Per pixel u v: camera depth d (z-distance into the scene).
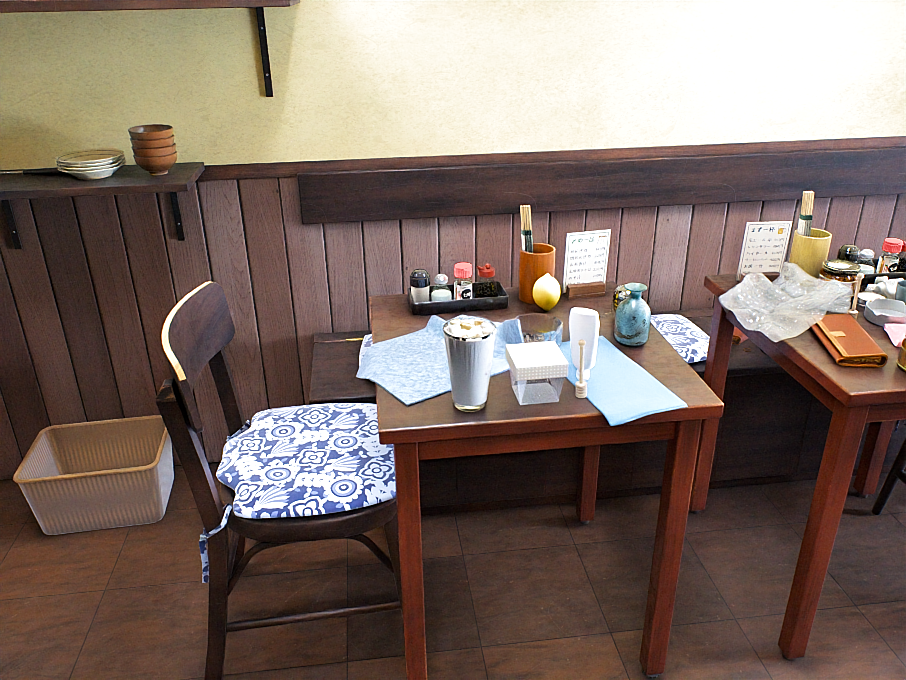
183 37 1.845
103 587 1.887
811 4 1.993
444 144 2.033
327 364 2.039
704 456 2.013
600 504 2.152
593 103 2.035
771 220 2.247
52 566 1.959
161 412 1.290
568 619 1.767
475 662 1.659
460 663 1.658
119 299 2.108
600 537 2.025
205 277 2.111
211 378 2.246
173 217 2.029
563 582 1.876
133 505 2.064
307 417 1.686
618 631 1.732
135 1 1.483
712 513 2.108
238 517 1.431
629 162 2.096
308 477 1.480
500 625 1.754
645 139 2.095
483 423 1.251
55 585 1.896
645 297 2.306
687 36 1.990
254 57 1.884
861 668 1.628
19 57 1.821
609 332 1.561
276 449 1.572
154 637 1.739
